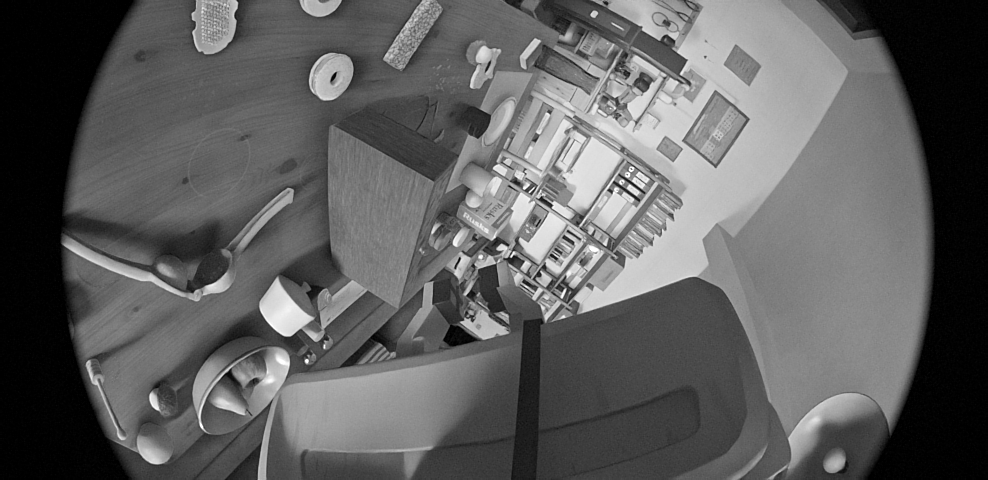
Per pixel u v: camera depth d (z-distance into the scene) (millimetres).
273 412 107
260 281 425
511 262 3834
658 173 2813
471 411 94
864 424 378
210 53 167
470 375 104
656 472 64
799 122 1938
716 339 84
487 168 1202
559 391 91
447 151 404
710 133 2447
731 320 86
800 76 1739
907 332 511
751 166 2380
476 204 1144
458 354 111
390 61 392
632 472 66
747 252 2365
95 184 112
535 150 1510
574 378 92
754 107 2131
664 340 91
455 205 1139
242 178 298
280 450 93
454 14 449
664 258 3211
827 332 1065
